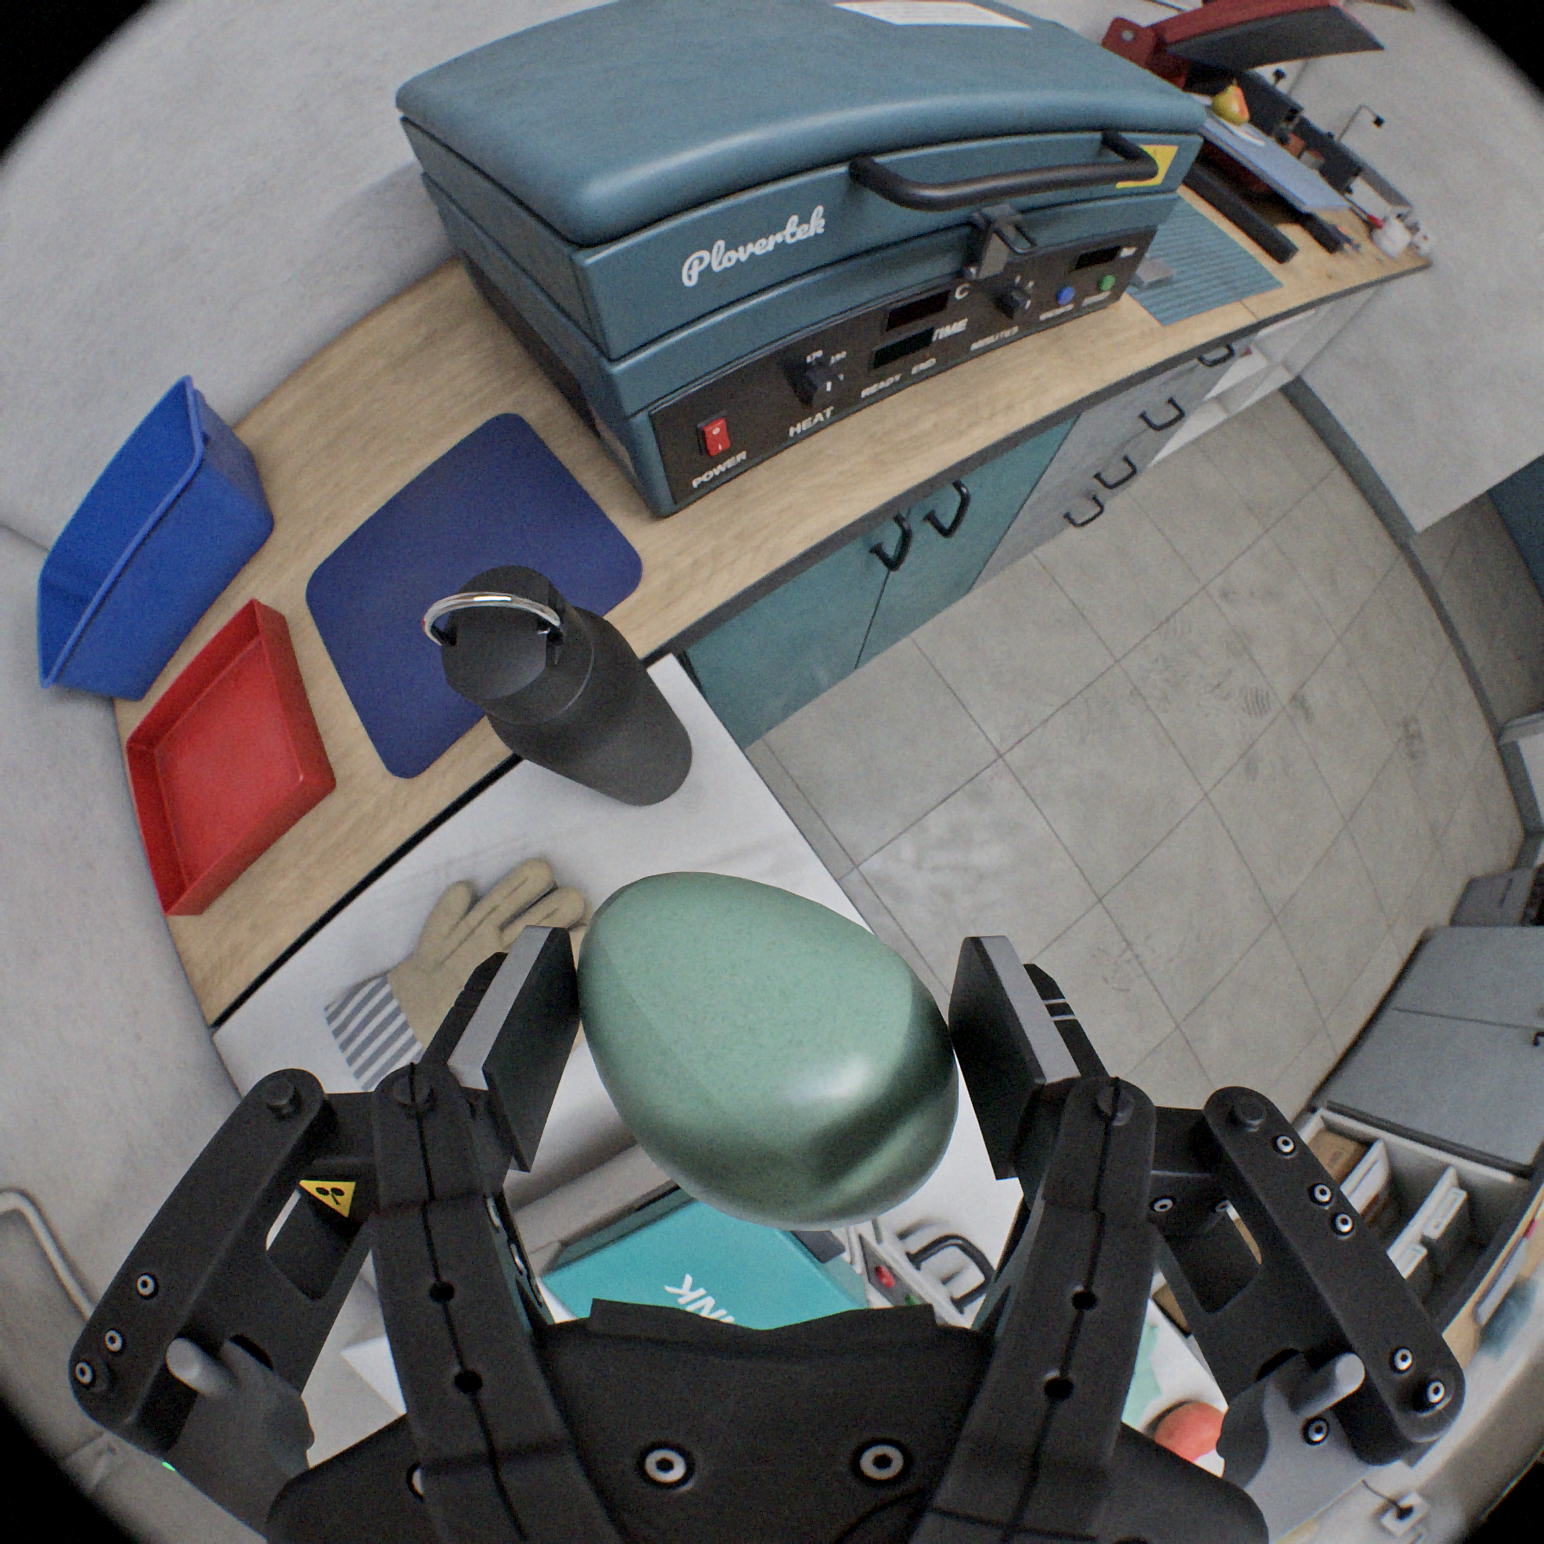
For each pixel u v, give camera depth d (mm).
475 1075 69
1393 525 1499
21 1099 156
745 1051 86
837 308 348
